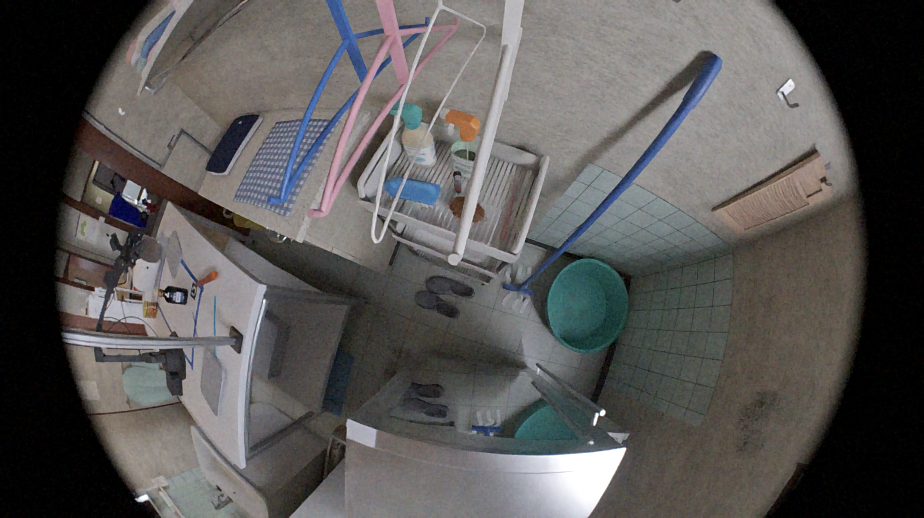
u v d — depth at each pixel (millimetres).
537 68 335
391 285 1278
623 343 1050
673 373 616
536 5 205
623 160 468
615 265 1140
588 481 302
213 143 793
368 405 431
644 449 538
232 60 323
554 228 1009
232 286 463
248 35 248
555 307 1232
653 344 813
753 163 204
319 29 293
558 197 762
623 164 481
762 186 213
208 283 466
